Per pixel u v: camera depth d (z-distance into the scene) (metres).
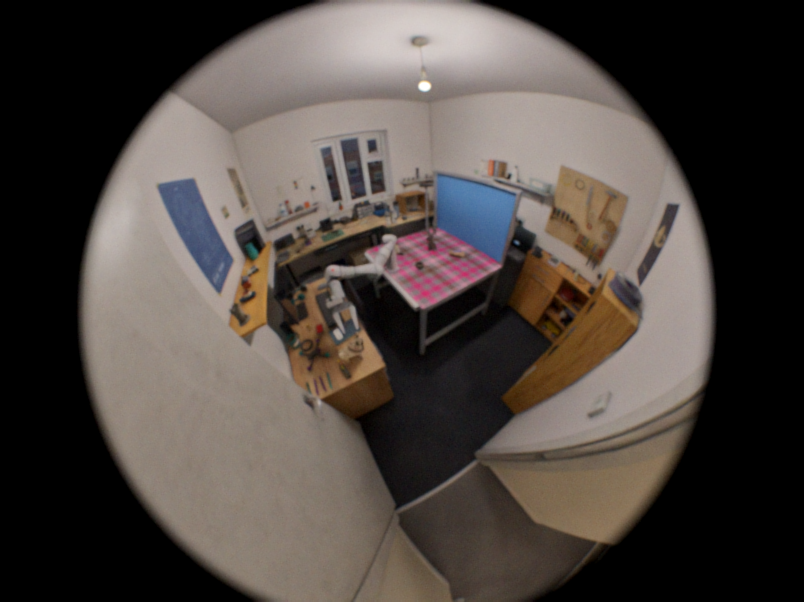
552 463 0.390
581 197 0.972
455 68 0.591
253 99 0.521
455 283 1.516
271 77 0.363
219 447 0.188
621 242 0.787
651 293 0.300
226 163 0.834
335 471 0.593
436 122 1.851
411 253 1.884
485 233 1.648
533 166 1.248
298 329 1.370
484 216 1.547
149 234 0.120
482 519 0.797
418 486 1.101
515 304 2.124
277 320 1.329
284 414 0.501
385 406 1.618
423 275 1.620
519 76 0.443
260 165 1.387
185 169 0.319
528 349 1.813
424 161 2.417
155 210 0.194
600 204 0.824
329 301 1.045
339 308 1.066
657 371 0.136
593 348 0.579
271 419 0.417
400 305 2.458
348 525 0.374
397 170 2.352
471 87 0.927
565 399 0.694
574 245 1.275
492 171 1.568
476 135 1.550
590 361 0.607
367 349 1.204
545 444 0.476
